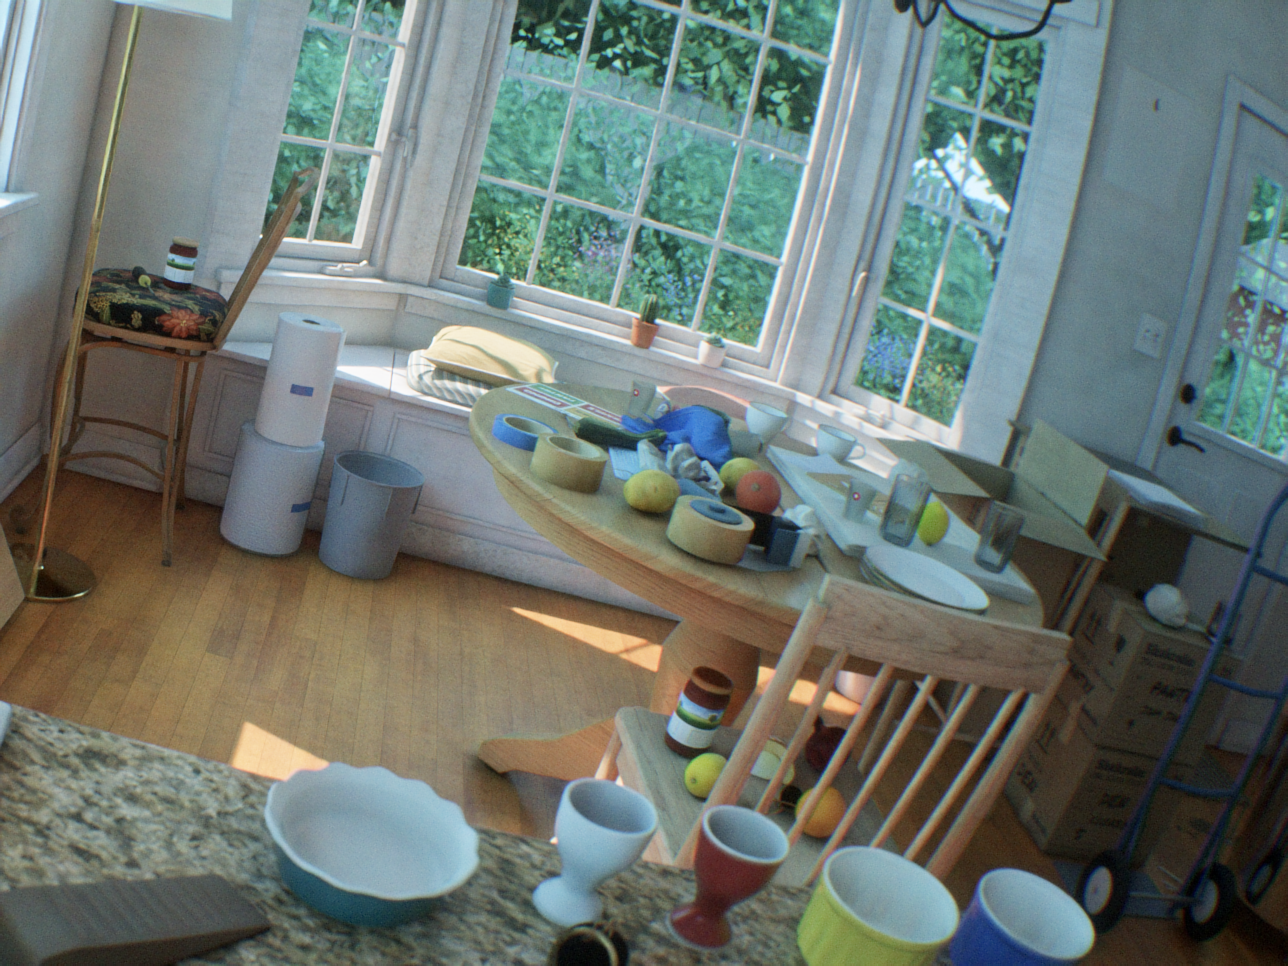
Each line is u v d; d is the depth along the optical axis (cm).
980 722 284.6
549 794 236.8
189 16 310.7
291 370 307.5
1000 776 125.9
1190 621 232.4
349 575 320.0
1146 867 232.8
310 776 60.6
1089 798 230.8
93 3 290.6
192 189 324.1
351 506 314.3
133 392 343.2
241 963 50.2
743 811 57.2
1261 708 306.3
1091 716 232.2
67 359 267.4
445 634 298.6
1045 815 240.8
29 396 331.6
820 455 214.6
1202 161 265.6
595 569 166.8
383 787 61.4
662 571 152.7
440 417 331.3
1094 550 216.3
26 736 63.5
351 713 253.9
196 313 288.4
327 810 61.0
